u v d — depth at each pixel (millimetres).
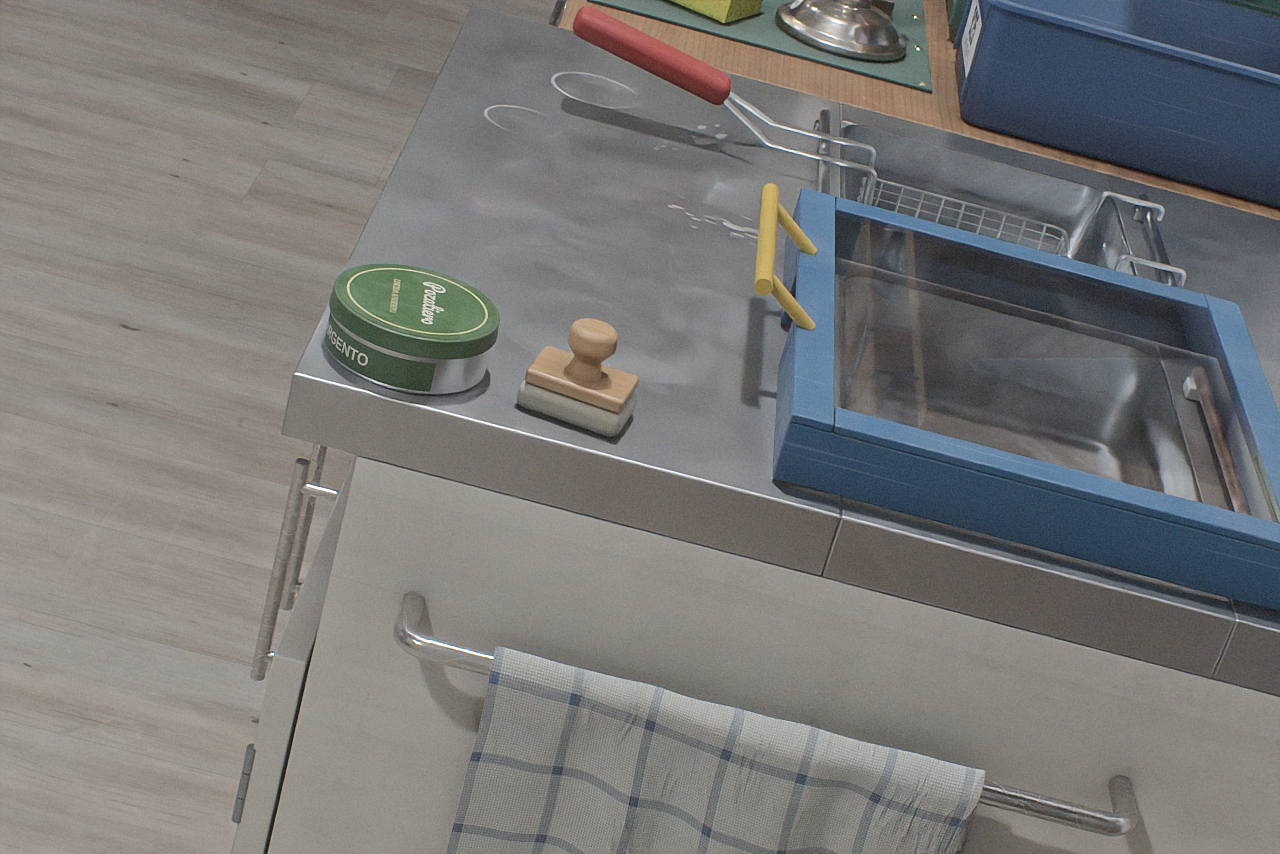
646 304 1388
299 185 3629
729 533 1225
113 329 3074
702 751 1221
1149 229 1681
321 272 3377
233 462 2852
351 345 1215
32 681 2378
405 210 1422
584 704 1218
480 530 1236
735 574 1235
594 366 1228
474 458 1218
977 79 1817
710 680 1263
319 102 3952
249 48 4093
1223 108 1804
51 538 2612
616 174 1560
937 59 1969
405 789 1309
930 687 1254
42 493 2688
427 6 4525
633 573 1239
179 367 3027
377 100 4026
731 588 1238
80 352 2998
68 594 2526
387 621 1264
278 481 2839
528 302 1350
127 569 2595
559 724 1223
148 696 2403
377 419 1213
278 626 2570
